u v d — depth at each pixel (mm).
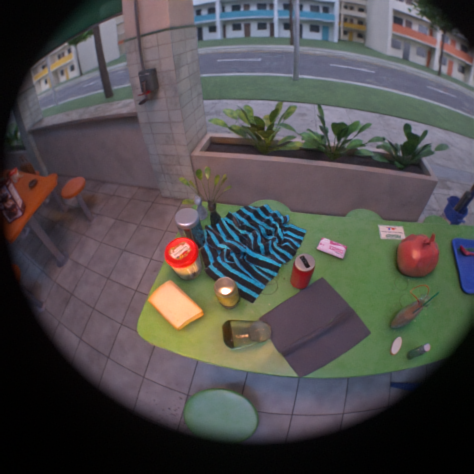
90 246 1661
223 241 810
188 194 2073
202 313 614
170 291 611
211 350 533
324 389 872
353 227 879
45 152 2325
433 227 833
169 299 594
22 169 1668
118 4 1091
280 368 489
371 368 445
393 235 828
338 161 1801
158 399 791
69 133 1992
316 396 842
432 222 1229
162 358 1027
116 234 1790
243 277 728
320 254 792
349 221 905
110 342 1038
